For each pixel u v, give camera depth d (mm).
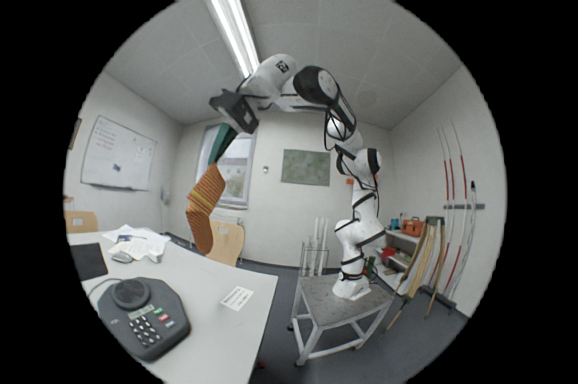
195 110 1641
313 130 1820
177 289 205
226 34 410
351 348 335
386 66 553
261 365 225
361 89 1068
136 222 1143
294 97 231
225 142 240
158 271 229
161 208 1808
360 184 488
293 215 1766
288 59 190
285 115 1877
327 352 283
